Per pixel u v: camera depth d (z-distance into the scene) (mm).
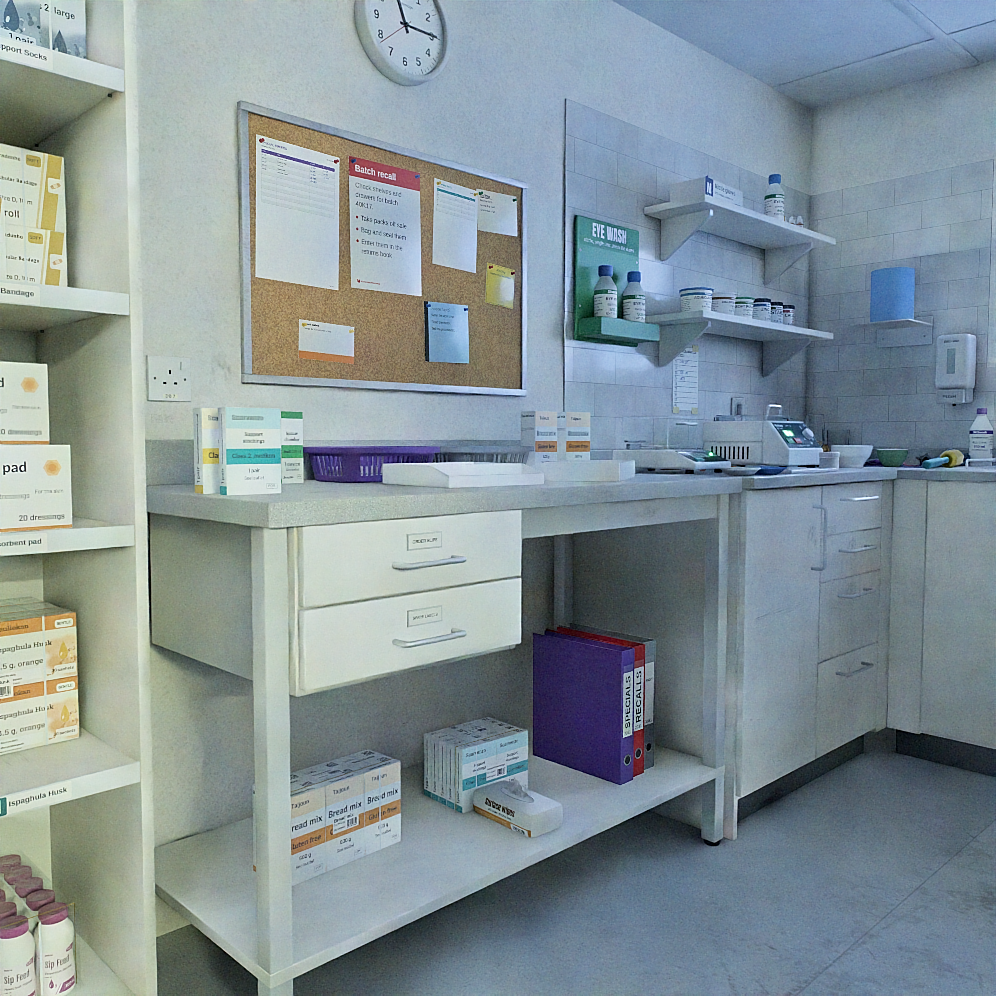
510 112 2441
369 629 1444
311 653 1370
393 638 1479
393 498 1462
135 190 1331
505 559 1652
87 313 1387
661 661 2429
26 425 1366
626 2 2724
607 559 2546
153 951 1402
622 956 1779
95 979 1465
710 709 2244
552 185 2569
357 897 1610
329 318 2057
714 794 2246
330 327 2058
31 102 1383
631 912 1945
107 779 1342
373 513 1436
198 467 1510
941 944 1823
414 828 1896
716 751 2239
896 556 2842
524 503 1677
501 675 2513
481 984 1687
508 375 2464
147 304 1775
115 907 1471
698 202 2714
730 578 2268
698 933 1862
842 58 3122
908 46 3020
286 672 1372
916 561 2799
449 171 2286
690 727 2372
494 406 2448
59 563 1589
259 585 1351
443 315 2290
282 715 1371
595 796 2067
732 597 2267
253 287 1921
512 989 1672
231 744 1945
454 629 1562
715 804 2247
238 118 1883
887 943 1826
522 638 2566
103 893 1505
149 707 1380
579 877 2100
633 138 2804
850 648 2677
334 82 2051
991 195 3144
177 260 1814
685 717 2381
